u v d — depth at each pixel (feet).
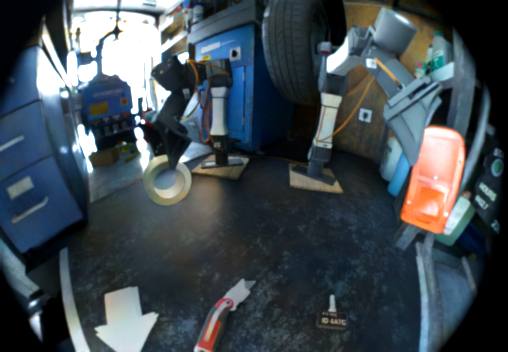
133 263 0.883
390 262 0.844
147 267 0.881
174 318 0.614
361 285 0.749
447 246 0.740
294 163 2.581
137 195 1.643
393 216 1.322
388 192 1.781
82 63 2.801
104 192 1.629
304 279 0.864
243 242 1.159
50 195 0.716
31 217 0.544
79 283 0.595
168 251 1.031
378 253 0.949
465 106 0.290
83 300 0.507
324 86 1.340
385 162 2.162
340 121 3.289
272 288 0.824
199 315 0.655
